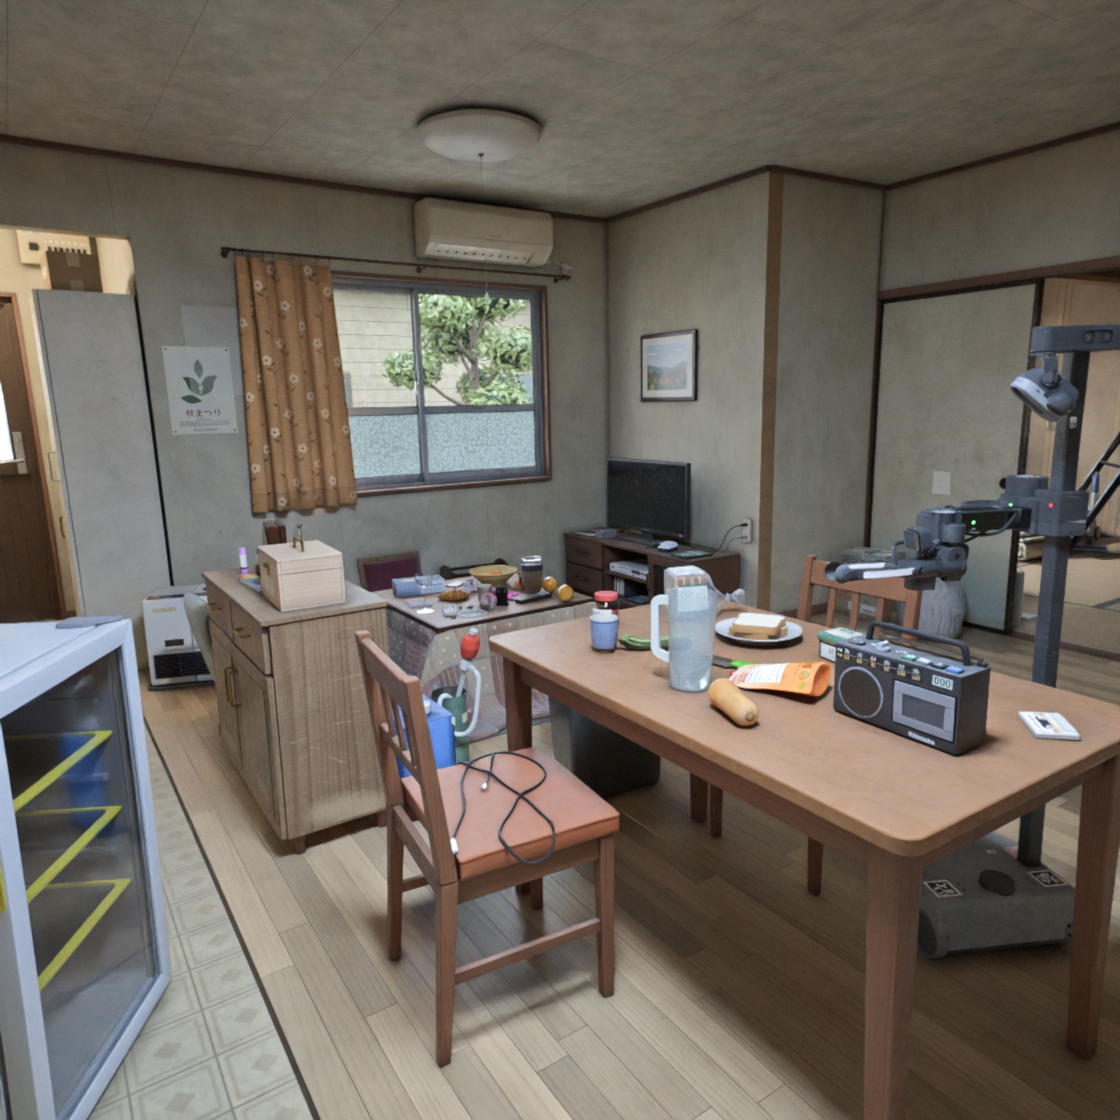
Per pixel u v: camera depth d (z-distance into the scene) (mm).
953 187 4292
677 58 2788
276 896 2195
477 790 1834
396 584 3864
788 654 1884
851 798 1215
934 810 1178
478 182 4283
